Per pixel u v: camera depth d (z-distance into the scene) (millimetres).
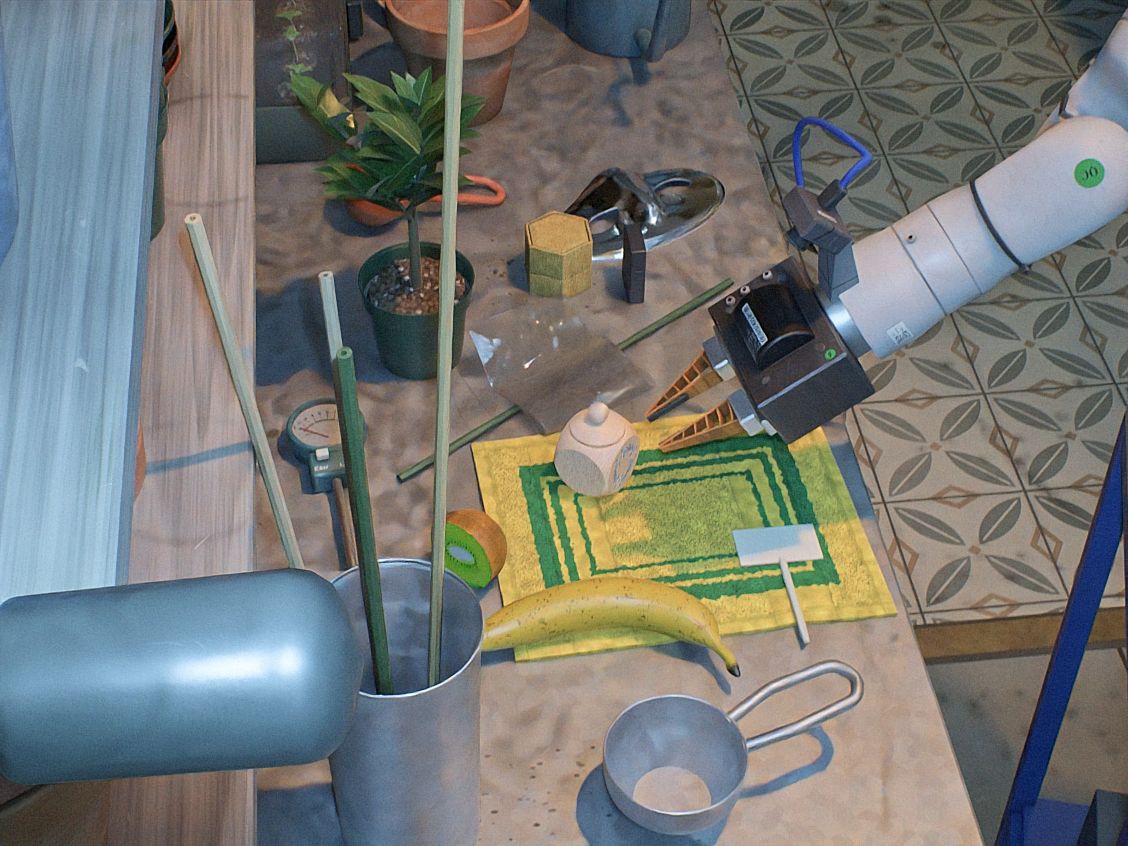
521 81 1760
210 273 806
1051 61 3362
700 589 1297
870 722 1221
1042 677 2340
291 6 1752
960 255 1178
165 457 883
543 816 1165
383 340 1435
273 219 1603
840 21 3453
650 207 1588
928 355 2780
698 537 1332
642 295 1520
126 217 528
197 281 978
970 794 2212
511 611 1241
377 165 1353
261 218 1603
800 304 1217
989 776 2231
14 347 488
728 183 1647
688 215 1600
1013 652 2369
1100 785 2223
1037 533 2519
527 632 1239
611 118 1718
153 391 916
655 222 1587
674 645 1266
